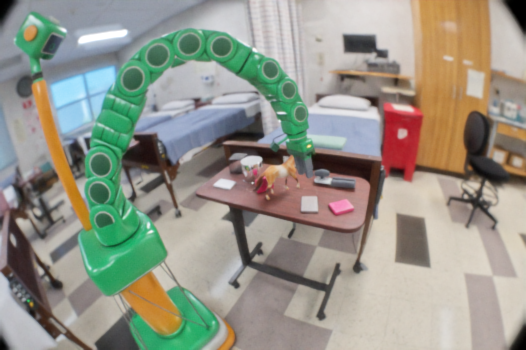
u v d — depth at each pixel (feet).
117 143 1.632
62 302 3.607
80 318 3.331
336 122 6.450
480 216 4.571
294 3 7.474
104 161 1.584
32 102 9.515
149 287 2.205
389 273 4.020
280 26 7.054
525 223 3.481
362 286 3.918
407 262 4.131
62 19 5.306
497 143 5.976
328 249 5.024
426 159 7.081
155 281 2.363
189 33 1.425
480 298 2.568
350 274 4.259
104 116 1.478
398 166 7.137
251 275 4.641
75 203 1.912
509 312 1.896
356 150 4.422
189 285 4.474
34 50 1.032
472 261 3.435
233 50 1.631
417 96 6.896
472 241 3.932
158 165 6.137
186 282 4.552
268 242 5.520
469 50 4.304
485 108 4.809
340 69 8.934
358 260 4.121
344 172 3.476
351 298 3.731
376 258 4.478
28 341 1.399
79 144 10.576
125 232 1.874
